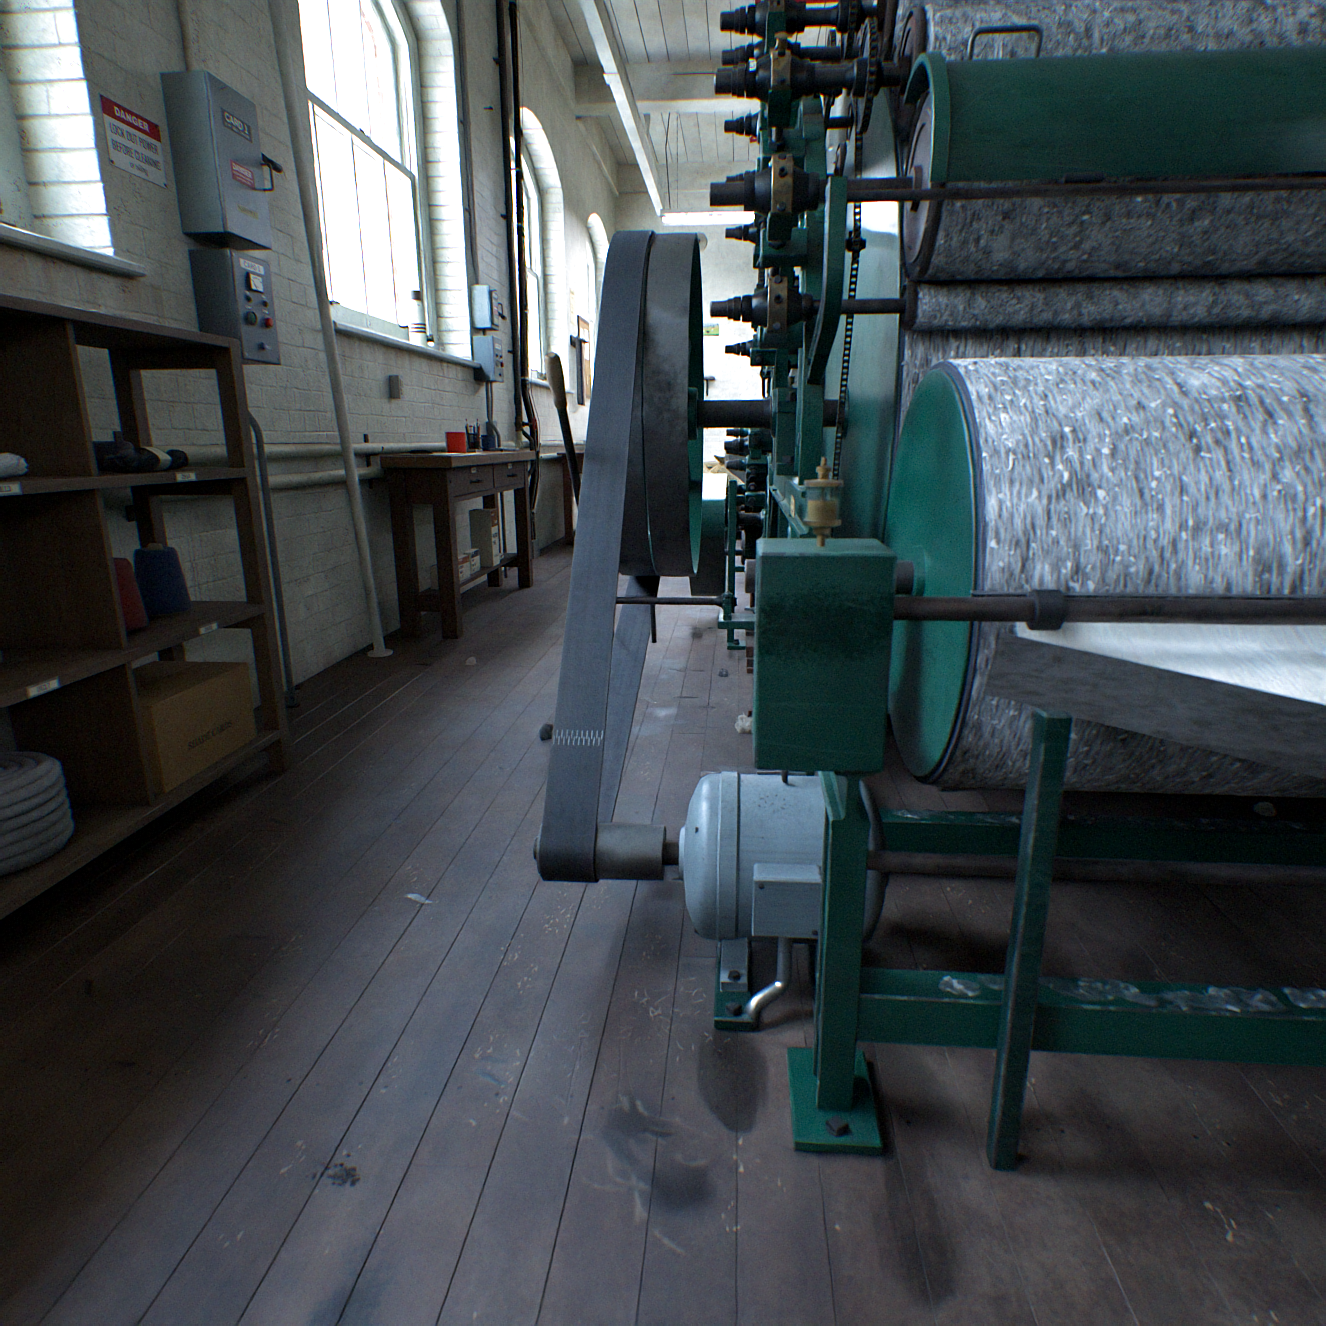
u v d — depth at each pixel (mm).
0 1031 1265
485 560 4512
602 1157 1038
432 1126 1086
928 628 1260
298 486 2940
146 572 1943
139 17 2204
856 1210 965
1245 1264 900
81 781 1761
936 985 1061
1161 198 1249
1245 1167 1020
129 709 1708
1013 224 1288
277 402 2893
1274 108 1178
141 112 2217
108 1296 872
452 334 4948
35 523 1623
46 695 1716
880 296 1754
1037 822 897
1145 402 1053
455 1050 1221
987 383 1100
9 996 1345
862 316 2003
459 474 3739
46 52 2017
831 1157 1036
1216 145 1189
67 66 2021
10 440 1585
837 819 976
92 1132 1079
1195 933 1500
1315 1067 1180
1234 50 1236
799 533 1567
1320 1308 854
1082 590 999
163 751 1813
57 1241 932
